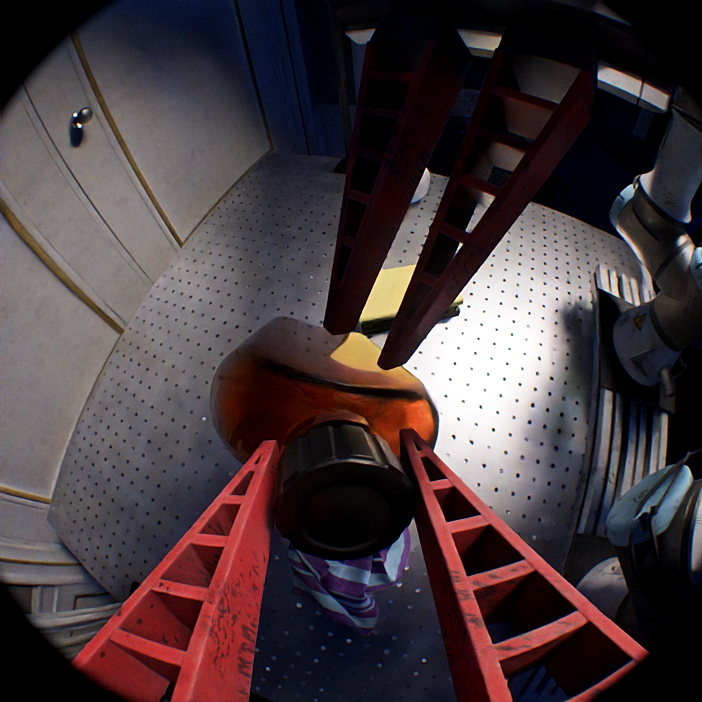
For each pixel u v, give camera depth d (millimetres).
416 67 80
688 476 129
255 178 690
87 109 291
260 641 283
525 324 463
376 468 63
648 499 153
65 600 396
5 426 328
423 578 318
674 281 249
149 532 353
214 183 755
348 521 63
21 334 356
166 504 374
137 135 462
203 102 577
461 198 74
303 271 537
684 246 229
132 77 362
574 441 374
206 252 584
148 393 455
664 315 281
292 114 919
